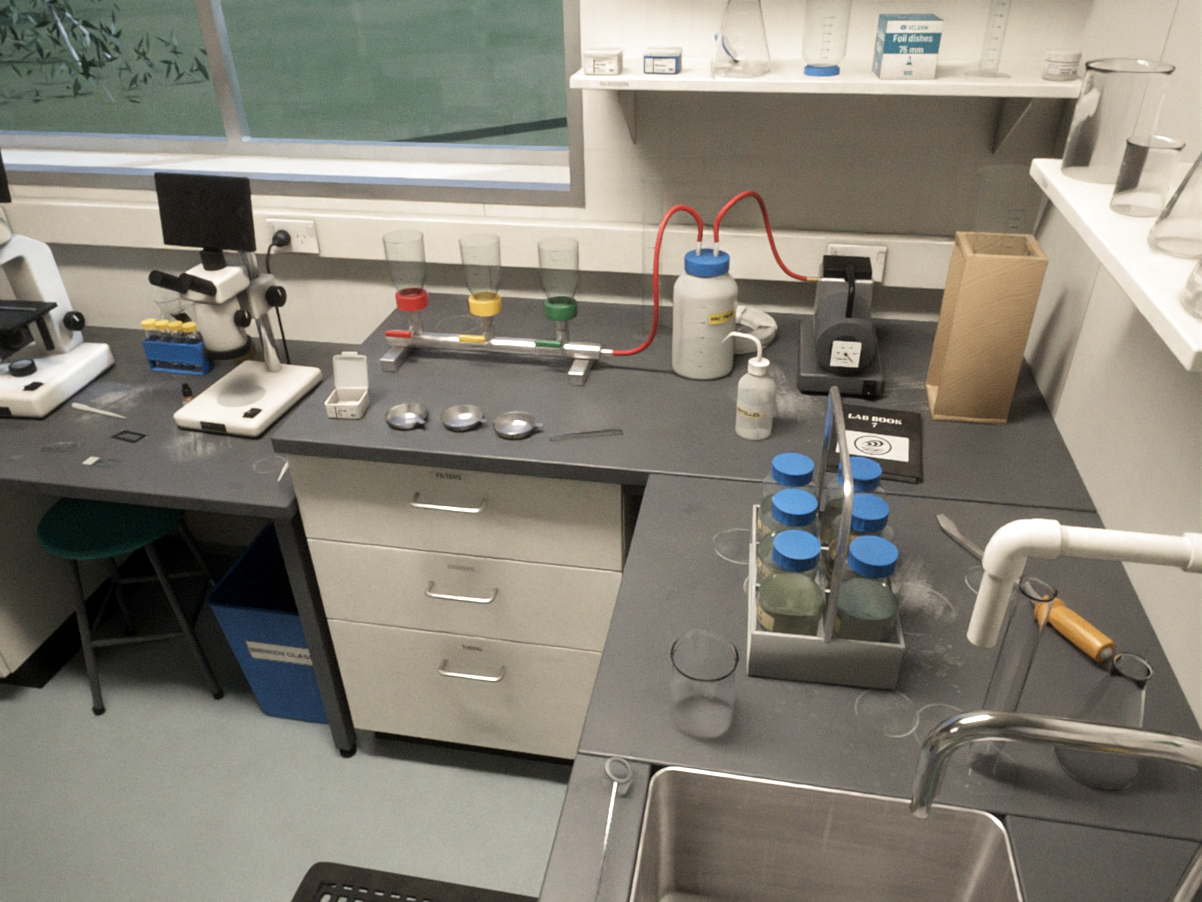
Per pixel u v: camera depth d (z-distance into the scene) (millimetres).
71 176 2102
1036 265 1381
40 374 1956
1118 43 1405
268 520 2596
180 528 2208
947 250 1777
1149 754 542
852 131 1737
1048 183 1044
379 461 1525
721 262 1587
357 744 2092
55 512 2049
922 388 1654
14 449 1808
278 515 1637
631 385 1682
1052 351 1596
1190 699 1011
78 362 2005
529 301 2036
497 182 1965
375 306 2144
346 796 1972
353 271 2104
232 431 1820
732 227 1870
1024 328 1438
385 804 1953
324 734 2119
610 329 1899
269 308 1905
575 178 1883
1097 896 820
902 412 1551
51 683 2271
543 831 1890
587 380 1702
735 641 1105
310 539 1698
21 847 1878
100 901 1774
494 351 1743
